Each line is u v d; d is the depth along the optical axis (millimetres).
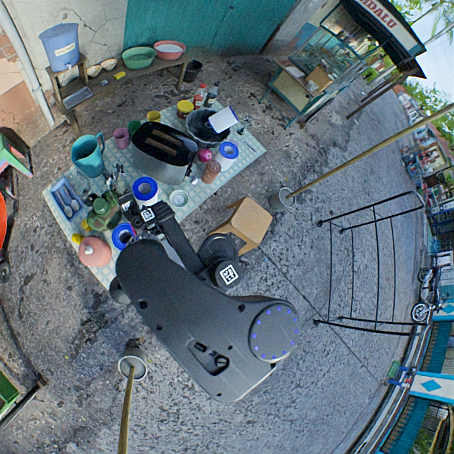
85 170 623
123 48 1082
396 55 1286
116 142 733
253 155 1106
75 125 1090
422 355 3122
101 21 580
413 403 2141
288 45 2867
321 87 1477
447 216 5061
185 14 1100
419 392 2204
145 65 1183
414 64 1457
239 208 1321
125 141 747
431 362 2689
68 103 877
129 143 813
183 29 1324
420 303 3204
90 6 390
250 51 2599
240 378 152
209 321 155
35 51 371
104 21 599
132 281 137
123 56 1039
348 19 2277
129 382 783
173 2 844
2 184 689
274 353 171
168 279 150
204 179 905
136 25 895
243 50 2438
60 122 1187
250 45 2393
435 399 1605
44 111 860
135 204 550
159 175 780
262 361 165
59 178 632
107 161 752
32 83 533
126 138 736
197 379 137
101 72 1030
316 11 1759
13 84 404
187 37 1499
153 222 515
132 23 847
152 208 525
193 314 151
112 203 601
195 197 901
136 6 671
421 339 3156
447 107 387
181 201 860
